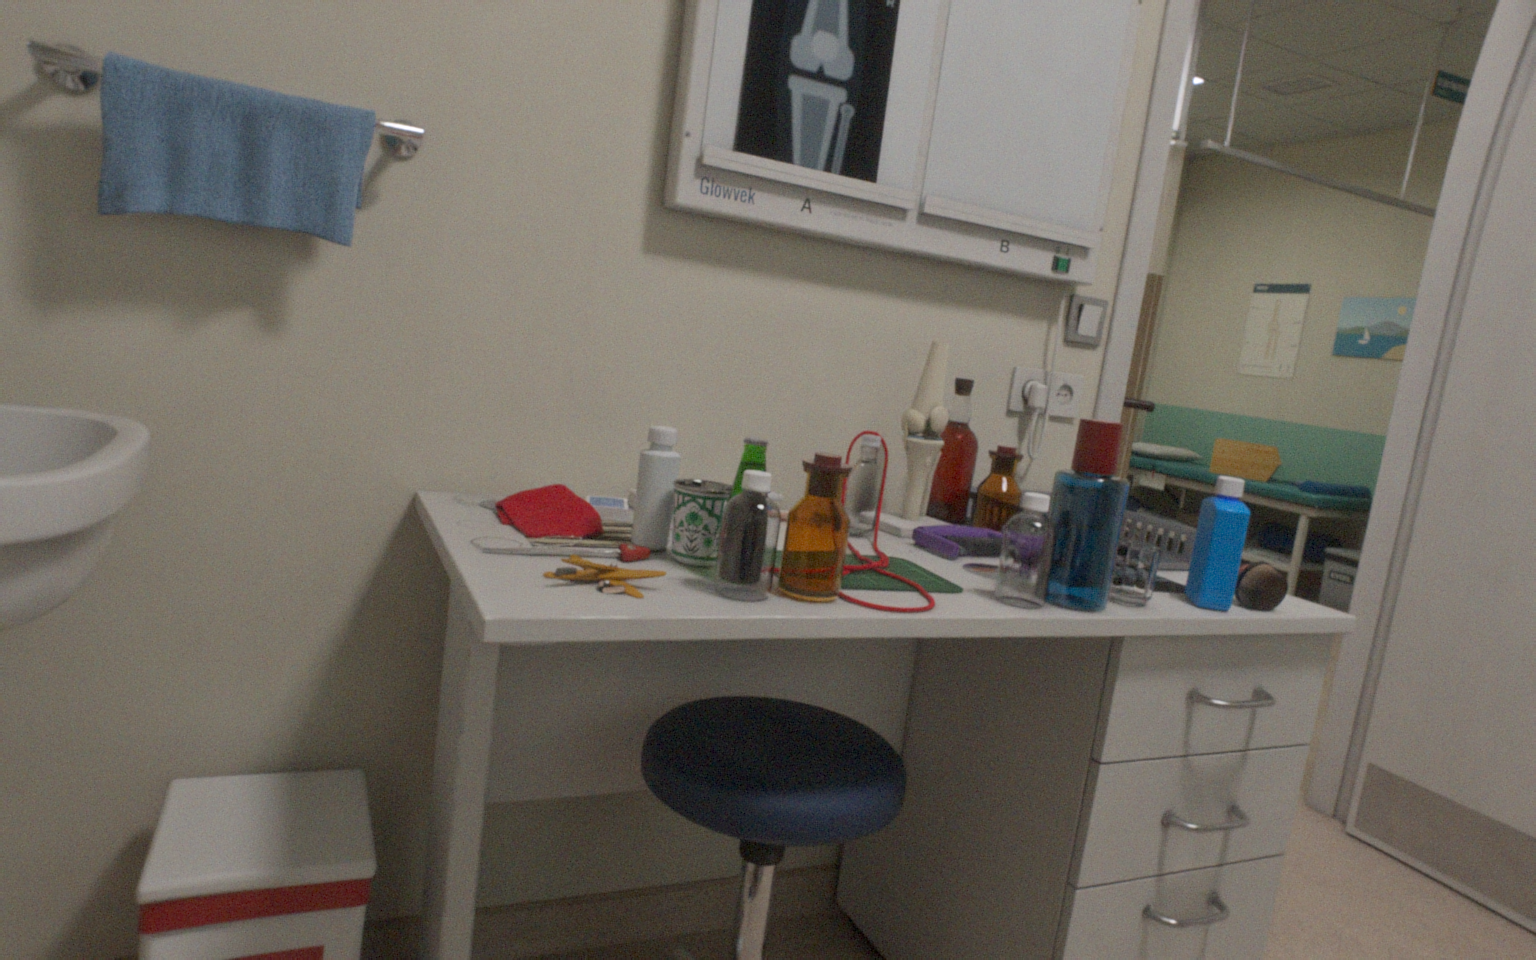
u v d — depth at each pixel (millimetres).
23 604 808
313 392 1317
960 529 1501
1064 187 1701
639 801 1634
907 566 1302
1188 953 1396
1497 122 2319
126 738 1295
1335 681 2566
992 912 1415
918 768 1599
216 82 1143
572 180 1410
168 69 1126
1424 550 2335
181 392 1252
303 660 1372
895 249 1601
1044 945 1316
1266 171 6485
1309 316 6144
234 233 1245
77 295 1188
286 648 1360
